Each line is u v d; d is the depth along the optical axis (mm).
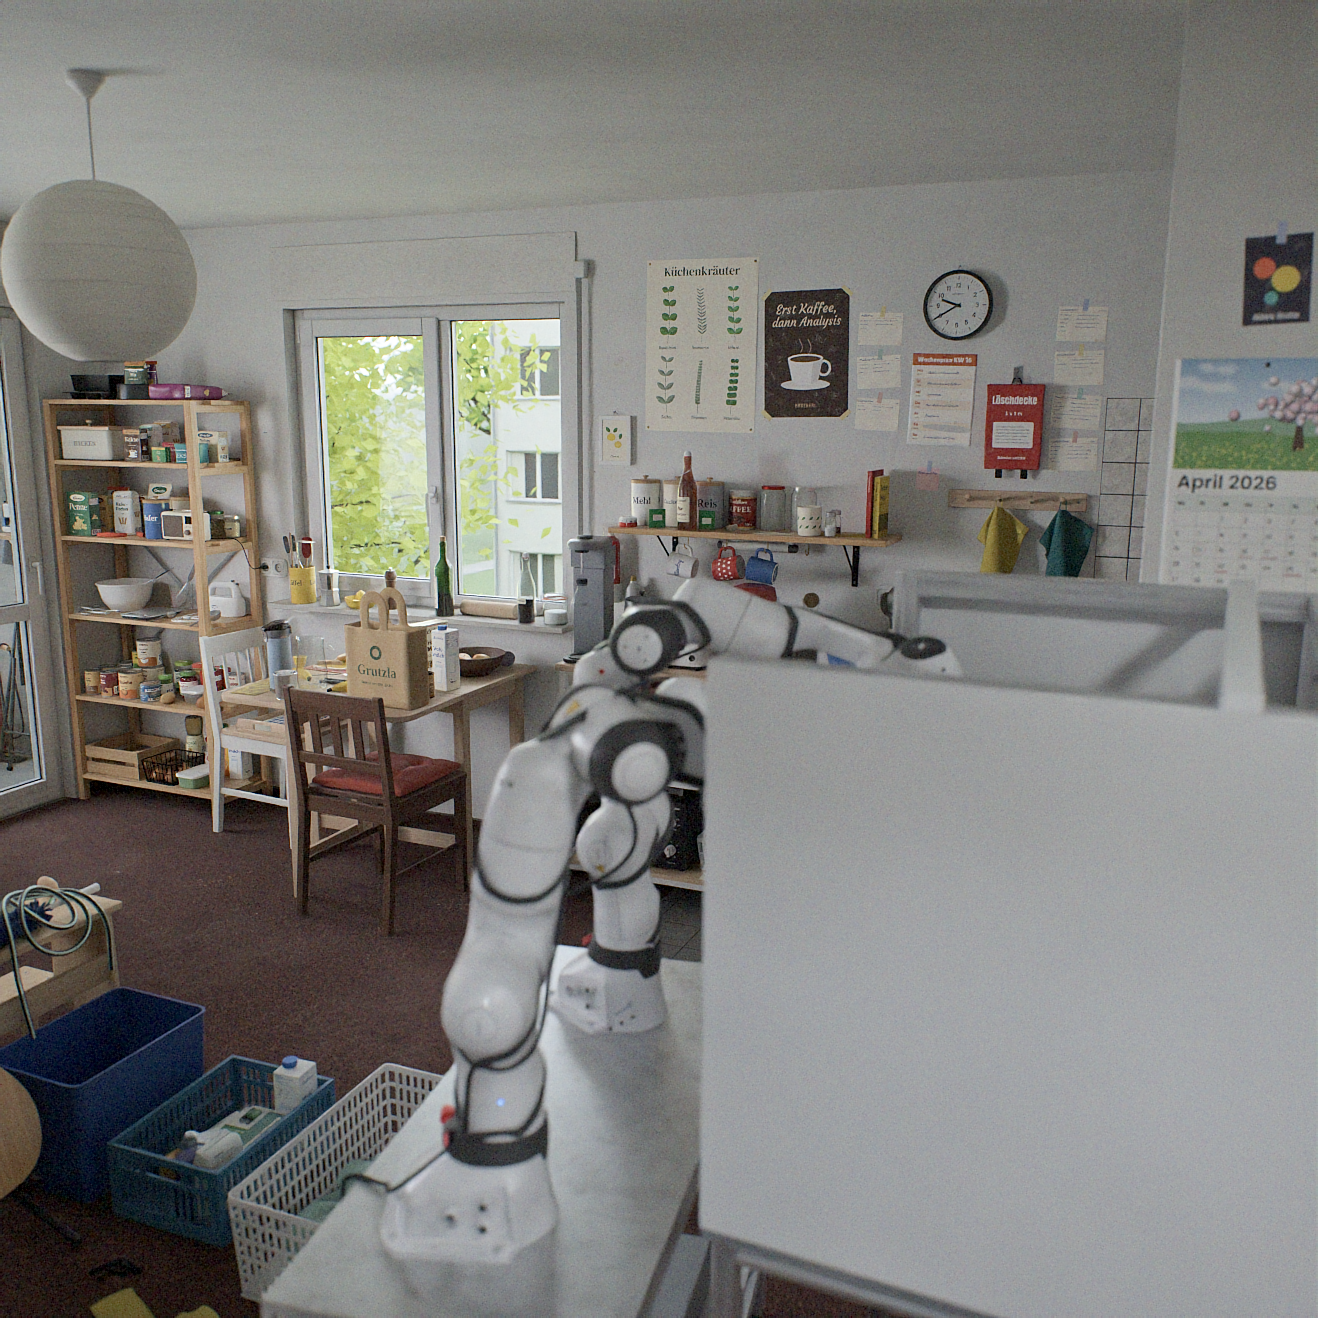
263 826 5183
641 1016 2074
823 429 4254
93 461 5126
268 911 4324
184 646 5592
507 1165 1527
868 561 4275
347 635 4195
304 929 4180
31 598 5279
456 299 4724
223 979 3816
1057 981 1256
